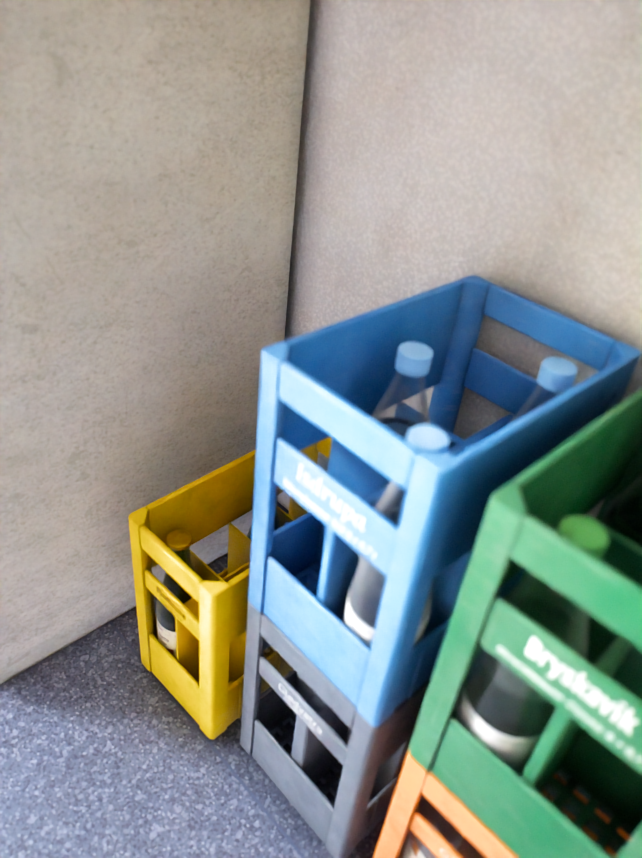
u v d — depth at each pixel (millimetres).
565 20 617
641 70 588
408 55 745
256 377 1048
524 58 656
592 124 632
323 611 653
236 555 1026
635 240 641
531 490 486
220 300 920
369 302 918
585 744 600
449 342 779
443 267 810
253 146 834
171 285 850
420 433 540
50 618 990
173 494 888
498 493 455
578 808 610
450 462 477
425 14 714
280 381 571
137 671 1025
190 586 794
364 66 791
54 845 827
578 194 664
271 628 742
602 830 598
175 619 885
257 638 778
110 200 738
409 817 677
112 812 863
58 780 888
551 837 532
